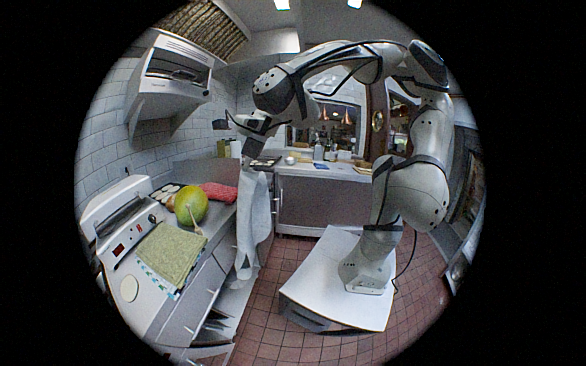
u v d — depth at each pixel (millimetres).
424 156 89
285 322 500
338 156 1319
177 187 565
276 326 465
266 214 505
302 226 1204
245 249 341
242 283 659
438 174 63
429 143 81
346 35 417
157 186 526
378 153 1019
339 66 881
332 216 1120
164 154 574
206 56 303
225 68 875
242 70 1119
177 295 110
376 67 98
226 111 304
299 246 1278
